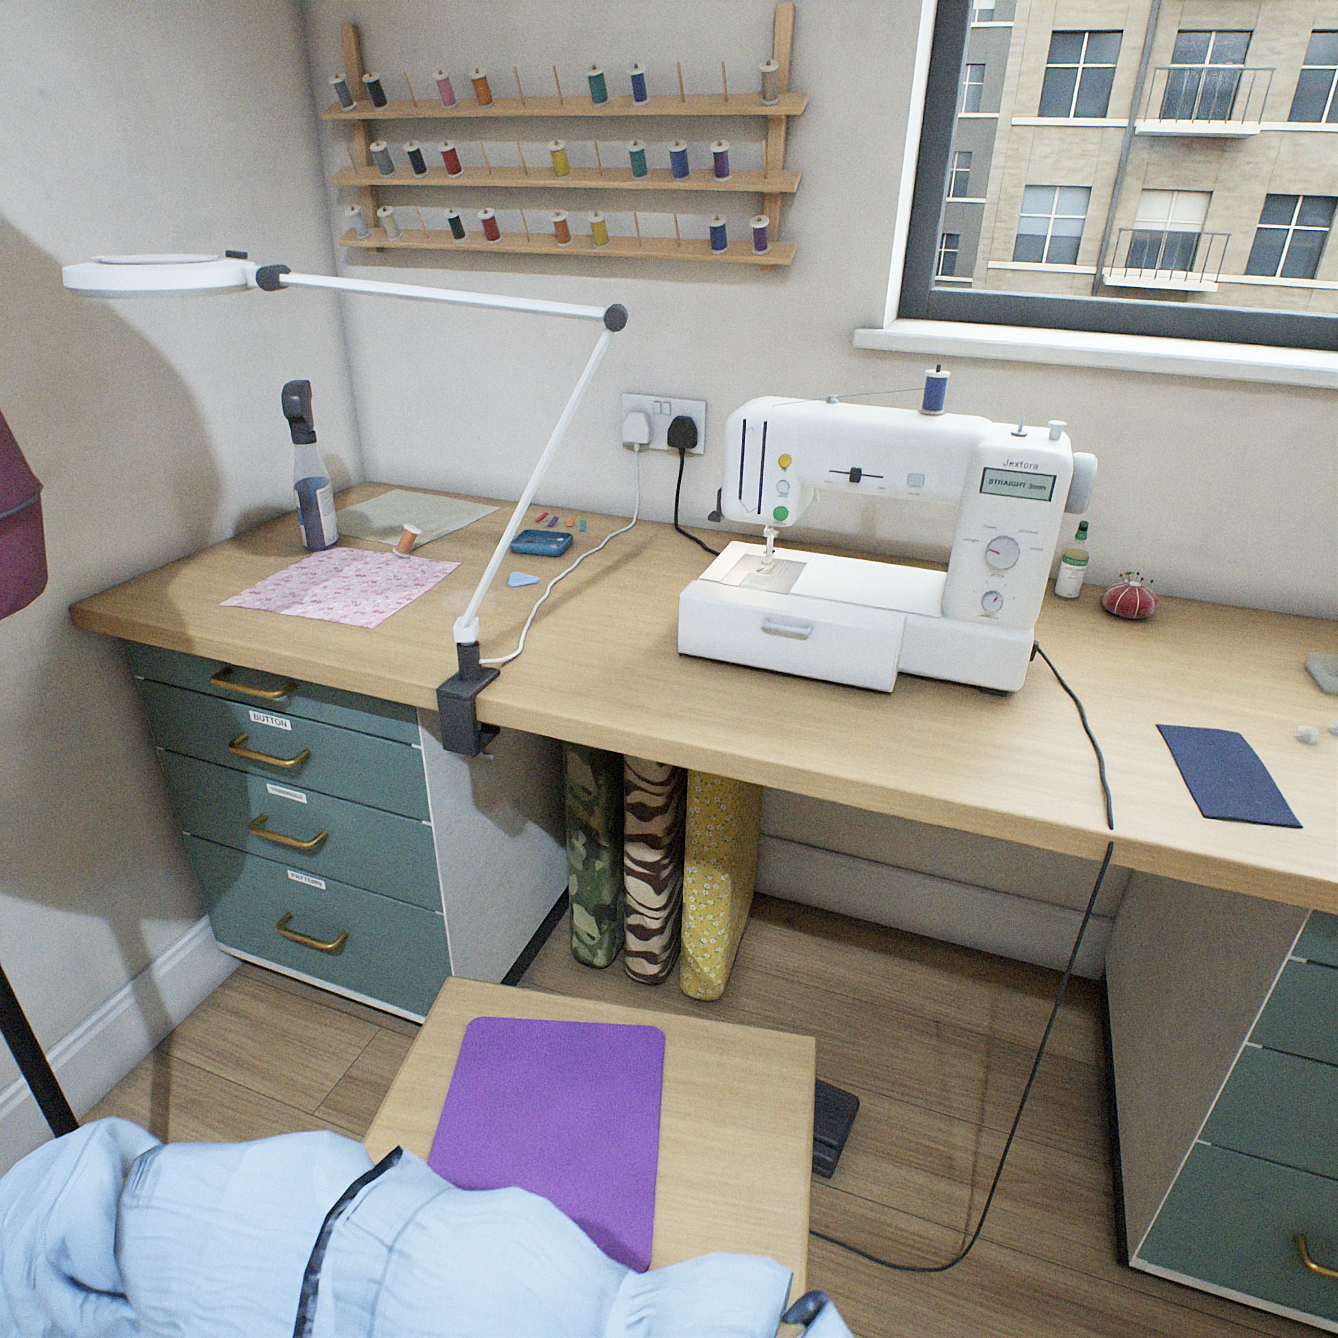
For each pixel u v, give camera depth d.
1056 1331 1.104
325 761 1.210
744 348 1.359
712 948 1.482
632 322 1.401
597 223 1.286
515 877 1.473
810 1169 0.826
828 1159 1.257
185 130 1.213
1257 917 0.932
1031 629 0.986
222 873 1.425
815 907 1.780
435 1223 0.397
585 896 1.529
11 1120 1.218
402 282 1.509
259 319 1.401
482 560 1.357
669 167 1.280
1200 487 1.223
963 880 1.648
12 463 0.623
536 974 1.611
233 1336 0.380
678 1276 0.393
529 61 1.281
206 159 1.253
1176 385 1.179
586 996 1.569
